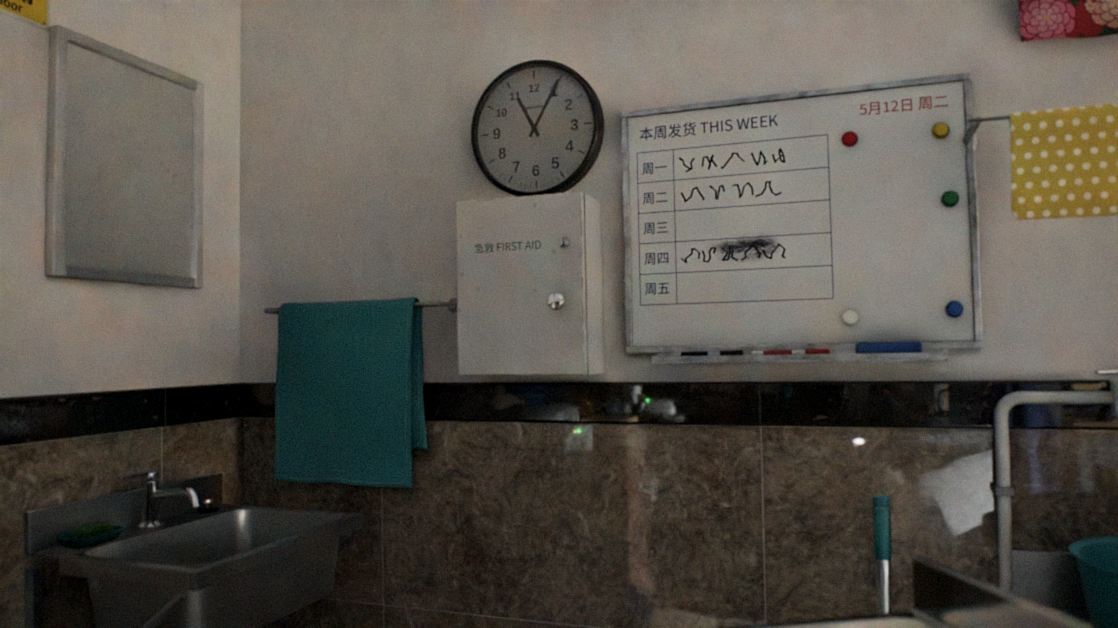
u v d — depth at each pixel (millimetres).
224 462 1797
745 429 1465
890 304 1393
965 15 1381
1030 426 1301
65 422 1416
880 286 1399
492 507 1629
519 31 1667
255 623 1376
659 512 1513
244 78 1905
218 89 1840
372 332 1660
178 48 1729
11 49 1368
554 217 1487
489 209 1532
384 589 1707
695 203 1514
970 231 1352
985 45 1369
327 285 1805
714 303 1496
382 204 1763
